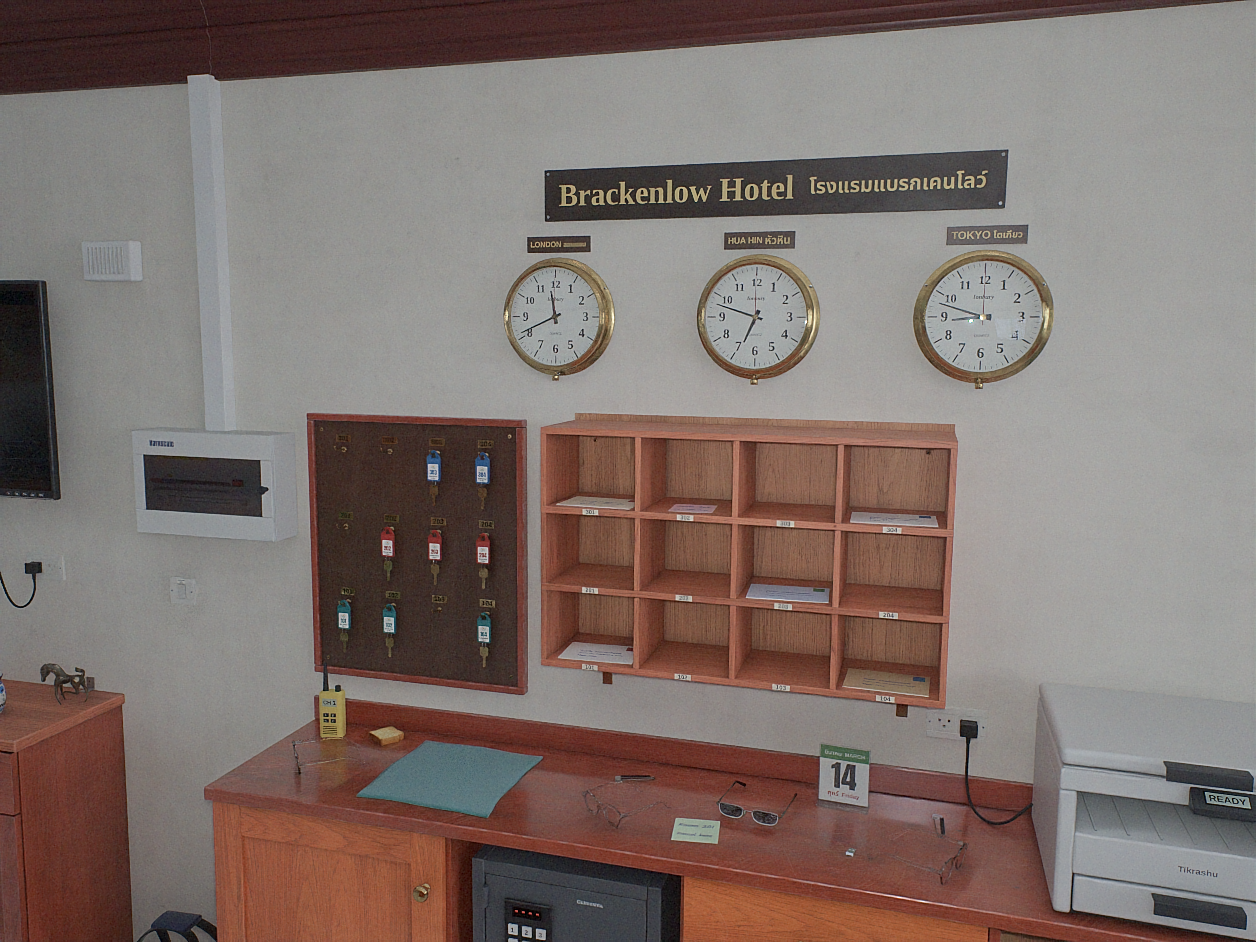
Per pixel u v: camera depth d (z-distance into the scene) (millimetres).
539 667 2370
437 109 2275
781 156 2072
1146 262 1906
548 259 2236
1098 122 1901
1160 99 1869
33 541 2758
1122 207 1907
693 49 2097
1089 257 1932
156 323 2560
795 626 2172
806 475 2126
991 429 2019
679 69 2110
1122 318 1929
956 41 1954
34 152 2601
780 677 2017
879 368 2067
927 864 1865
